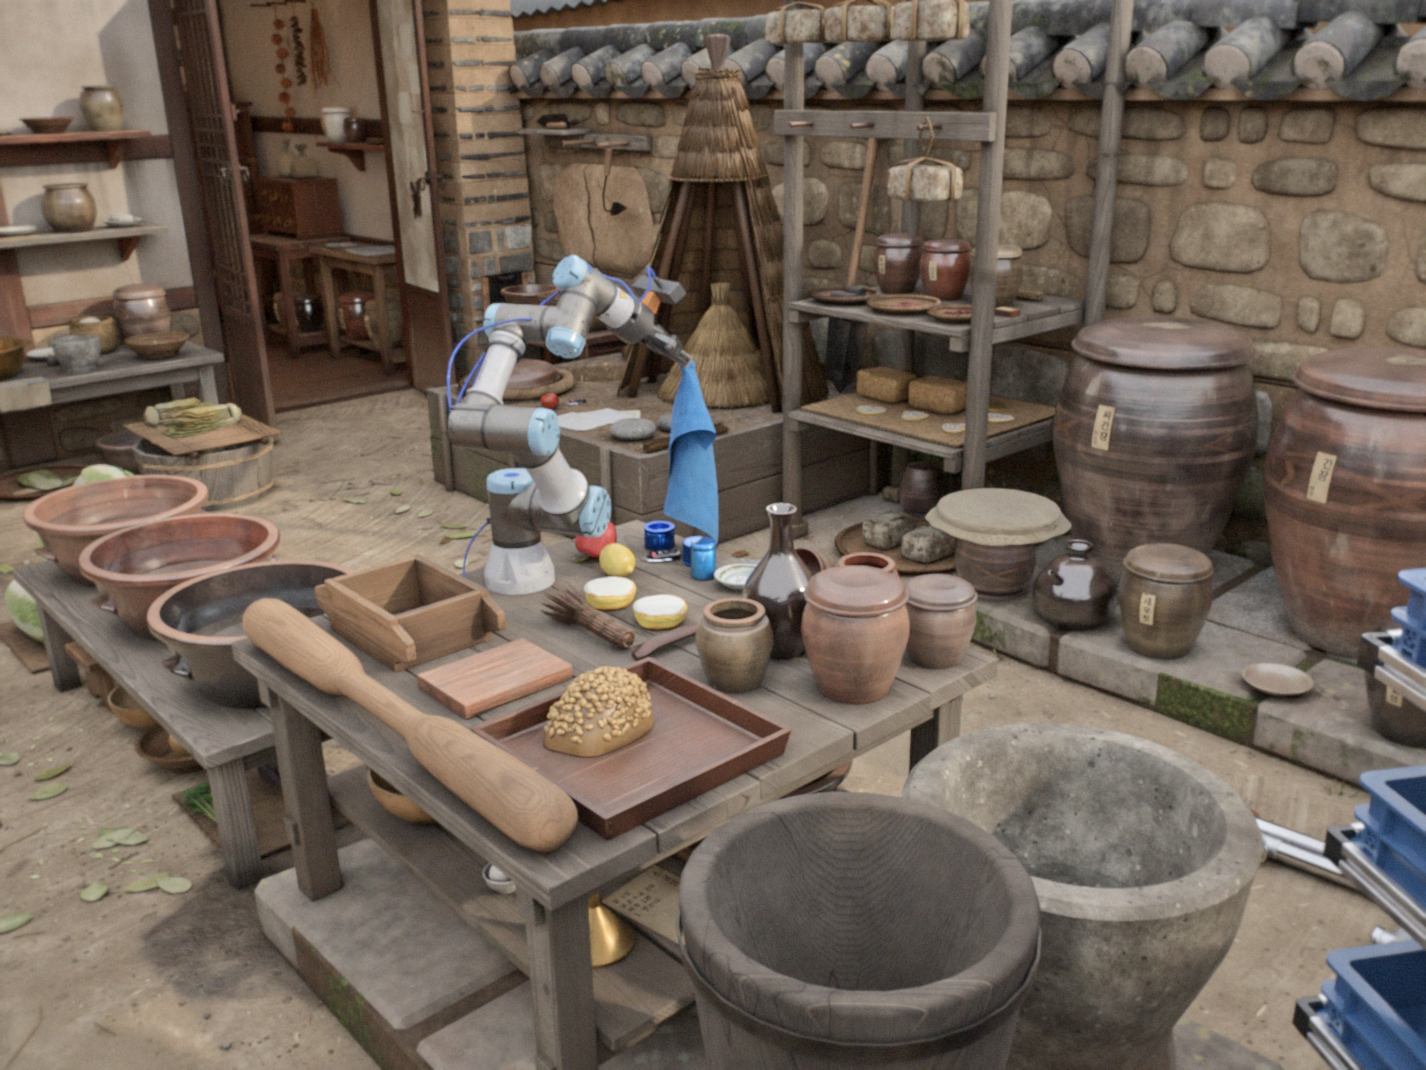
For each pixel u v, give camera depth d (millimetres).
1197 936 1491
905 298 3810
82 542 2940
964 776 1782
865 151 4425
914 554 3958
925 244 3840
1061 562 3203
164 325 5138
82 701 3199
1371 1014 1076
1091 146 3785
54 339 4756
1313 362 2964
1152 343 3188
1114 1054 1602
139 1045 2052
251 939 2300
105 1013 2124
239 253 5199
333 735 1840
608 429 4172
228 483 4584
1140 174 3677
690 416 2274
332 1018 2103
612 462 3952
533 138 5898
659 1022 1684
